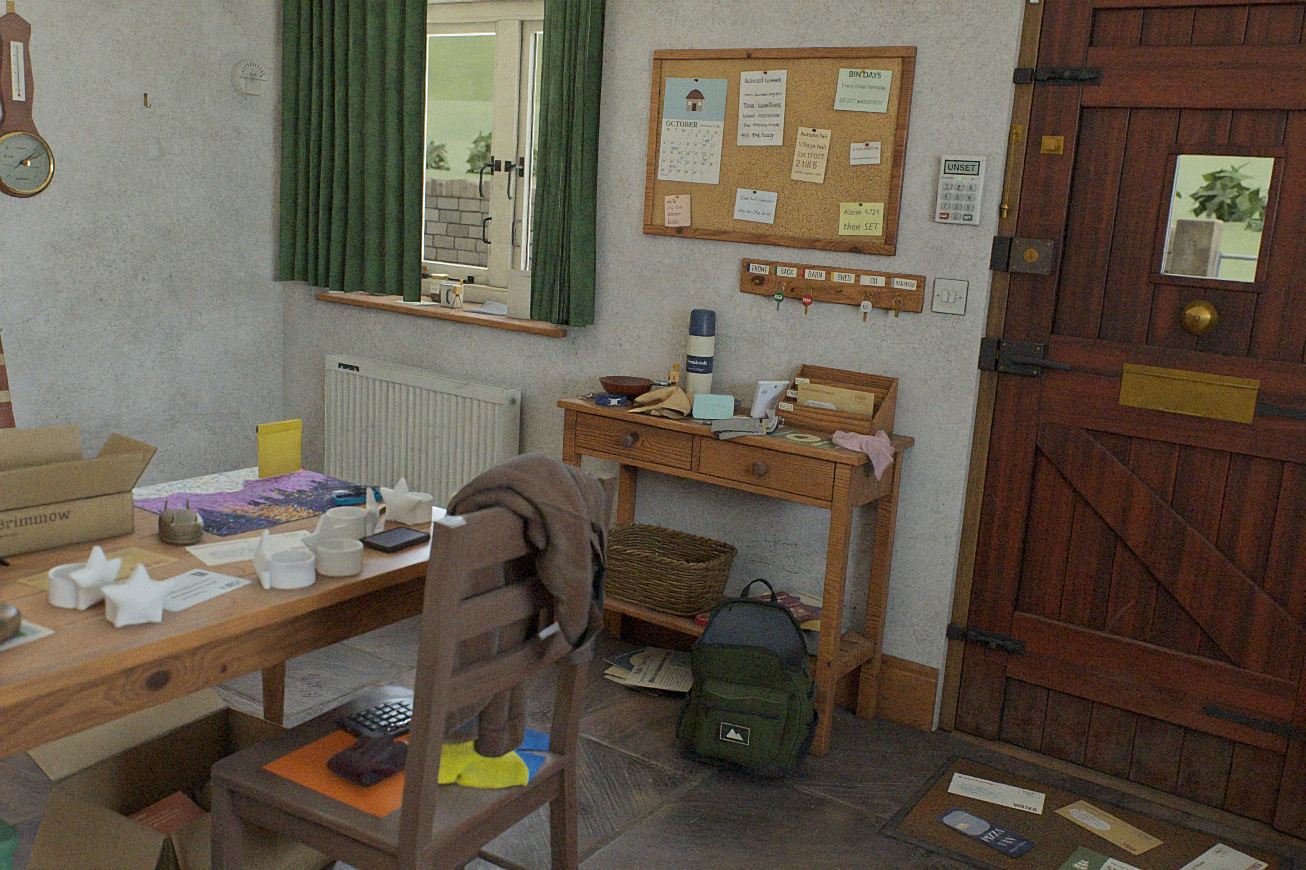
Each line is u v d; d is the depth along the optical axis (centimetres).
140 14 392.3
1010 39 289.1
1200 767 291.2
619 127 358.0
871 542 328.2
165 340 419.8
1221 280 273.5
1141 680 294.3
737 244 340.1
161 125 404.9
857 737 318.7
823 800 283.9
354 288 424.2
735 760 288.0
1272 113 264.0
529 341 389.5
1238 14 265.2
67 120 378.3
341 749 197.8
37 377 384.2
